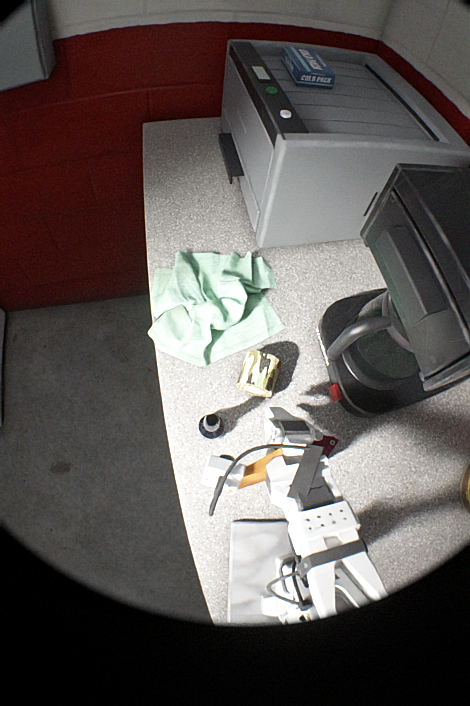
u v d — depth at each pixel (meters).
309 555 0.201
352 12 0.655
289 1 0.619
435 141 0.498
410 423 0.479
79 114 0.756
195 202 0.677
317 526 0.223
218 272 0.591
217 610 0.302
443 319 0.267
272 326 0.549
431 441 0.463
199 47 0.690
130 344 1.429
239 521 0.385
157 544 0.994
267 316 0.557
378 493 0.416
